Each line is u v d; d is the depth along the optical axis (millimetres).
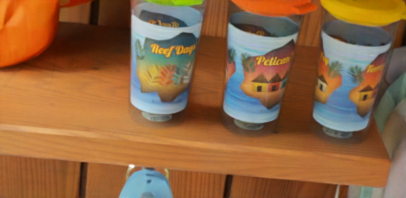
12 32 1052
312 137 1018
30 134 968
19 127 967
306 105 1089
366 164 992
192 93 1082
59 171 1331
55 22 1061
